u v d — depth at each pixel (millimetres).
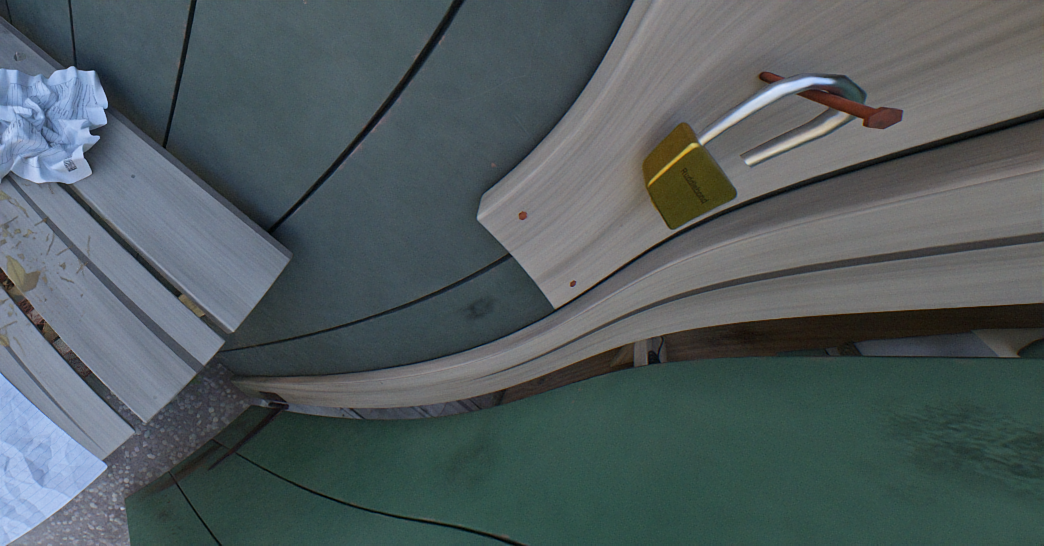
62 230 350
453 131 165
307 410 751
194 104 355
